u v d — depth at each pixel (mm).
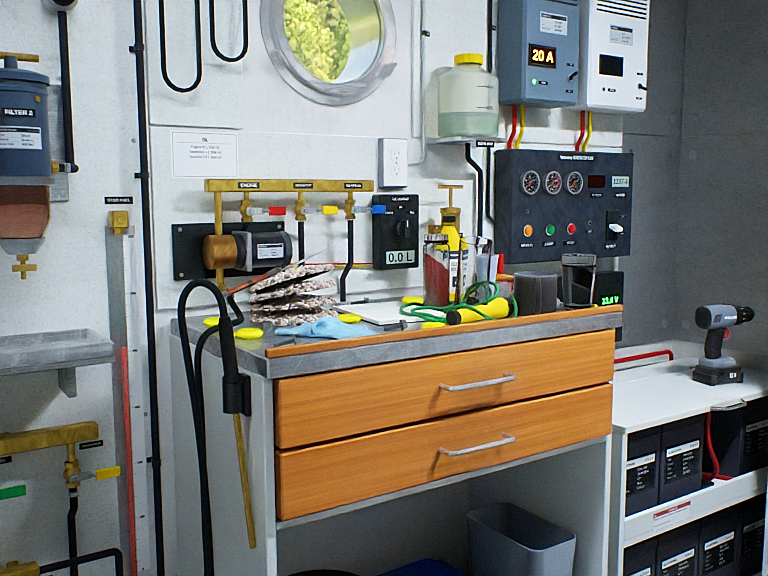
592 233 2202
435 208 1964
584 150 2228
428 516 2066
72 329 1487
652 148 2435
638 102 2199
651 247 2479
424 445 1393
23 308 1441
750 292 2346
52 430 1432
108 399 1546
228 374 1240
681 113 2500
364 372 1304
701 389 2081
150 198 1556
